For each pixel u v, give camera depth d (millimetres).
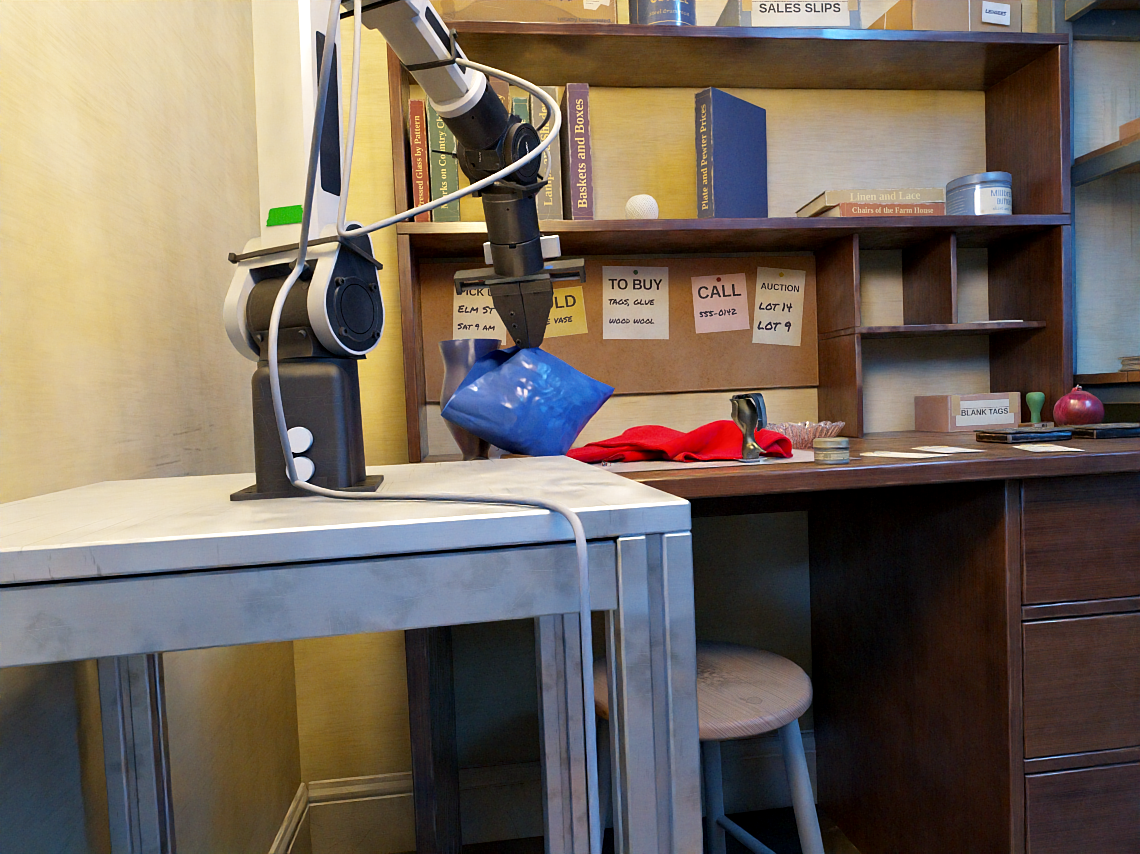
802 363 1492
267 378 474
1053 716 960
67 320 677
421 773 859
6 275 591
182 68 987
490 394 866
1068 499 950
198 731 931
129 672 652
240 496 473
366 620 359
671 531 384
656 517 381
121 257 788
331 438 482
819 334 1491
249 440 1197
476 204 1411
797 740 1004
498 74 620
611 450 1035
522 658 1458
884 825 1272
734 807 1512
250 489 502
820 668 1489
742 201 1358
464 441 928
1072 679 962
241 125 1238
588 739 344
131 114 828
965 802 1050
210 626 346
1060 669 959
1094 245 1579
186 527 367
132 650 340
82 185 715
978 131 1535
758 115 1388
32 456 613
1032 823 963
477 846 1437
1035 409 1305
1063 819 968
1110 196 1579
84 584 336
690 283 1456
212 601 346
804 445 1238
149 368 842
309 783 1411
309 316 485
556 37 1229
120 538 341
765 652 1125
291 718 1365
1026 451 954
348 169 485
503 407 859
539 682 745
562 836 730
